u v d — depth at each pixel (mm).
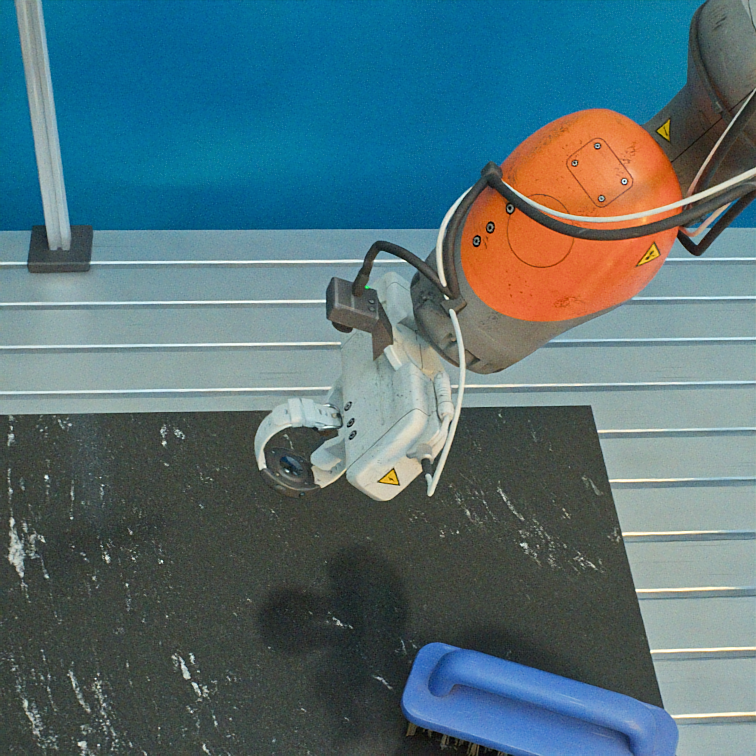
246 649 1126
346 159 1686
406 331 1086
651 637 1160
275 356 1358
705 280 1471
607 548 1217
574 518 1238
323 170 1695
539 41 1591
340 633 1142
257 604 1156
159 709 1084
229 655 1121
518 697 1022
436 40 1581
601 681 1125
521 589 1182
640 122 1678
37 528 1197
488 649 1139
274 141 1661
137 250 1452
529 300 975
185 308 1408
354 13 1550
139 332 1370
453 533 1219
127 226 1734
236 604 1155
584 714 1012
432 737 1082
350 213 1744
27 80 1287
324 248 1471
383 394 1048
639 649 1148
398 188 1722
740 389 1364
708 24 906
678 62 1623
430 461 985
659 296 1450
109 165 1669
